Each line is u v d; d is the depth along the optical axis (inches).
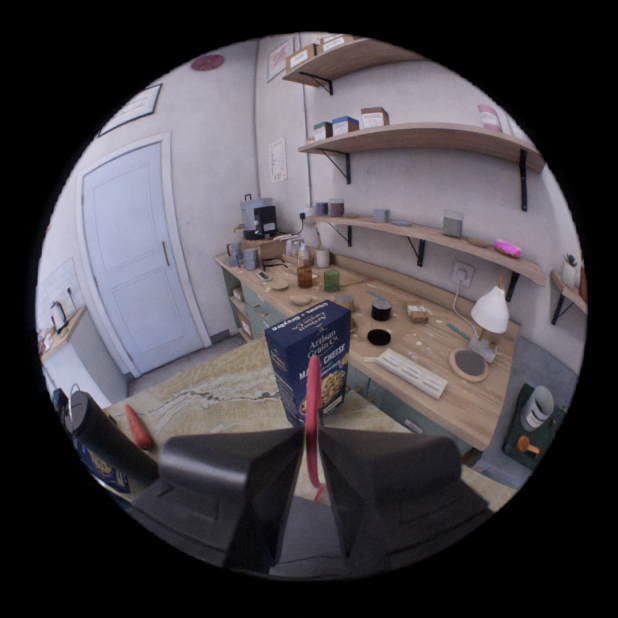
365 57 12.38
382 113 16.93
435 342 22.51
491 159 13.72
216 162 51.30
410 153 23.66
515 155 8.38
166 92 22.10
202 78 26.45
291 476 2.31
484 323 14.17
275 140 47.40
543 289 14.05
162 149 36.84
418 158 23.12
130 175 34.22
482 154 14.46
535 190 9.83
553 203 7.61
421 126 13.77
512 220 15.59
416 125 14.13
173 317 63.19
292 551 4.38
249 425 12.91
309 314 10.10
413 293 33.82
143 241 47.20
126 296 48.72
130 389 52.17
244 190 62.16
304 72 19.96
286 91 33.85
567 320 10.08
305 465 10.27
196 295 66.36
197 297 66.87
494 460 9.23
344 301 31.00
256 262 48.81
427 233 21.22
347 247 43.89
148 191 41.36
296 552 4.32
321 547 4.65
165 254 52.48
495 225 18.29
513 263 13.12
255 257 48.15
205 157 48.09
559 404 8.09
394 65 12.60
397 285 36.12
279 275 44.10
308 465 3.25
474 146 13.14
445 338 22.89
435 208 25.20
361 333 25.31
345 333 10.64
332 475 2.32
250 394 15.46
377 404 21.81
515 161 9.90
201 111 37.04
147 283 52.92
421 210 27.30
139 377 58.24
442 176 21.69
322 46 11.26
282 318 35.38
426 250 29.53
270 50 23.52
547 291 13.42
